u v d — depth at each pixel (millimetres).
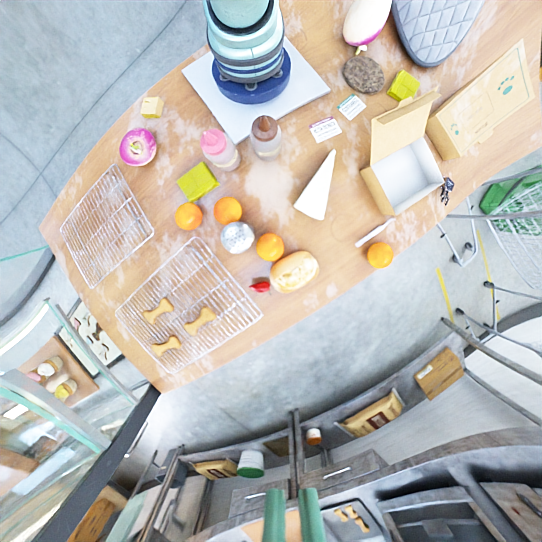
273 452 1637
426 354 1348
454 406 1269
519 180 1035
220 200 449
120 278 553
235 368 1668
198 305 562
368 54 389
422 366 1373
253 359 1640
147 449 2155
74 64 1136
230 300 524
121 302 572
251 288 505
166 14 1050
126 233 522
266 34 240
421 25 352
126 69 1133
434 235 1361
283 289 496
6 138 1273
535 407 1094
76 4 1070
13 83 1186
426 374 1300
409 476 788
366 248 511
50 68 1150
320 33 382
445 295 1467
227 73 337
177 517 1673
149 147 425
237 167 478
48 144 1270
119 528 1430
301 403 1748
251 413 1799
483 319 1517
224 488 1779
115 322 590
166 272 543
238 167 478
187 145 467
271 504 82
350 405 1467
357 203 487
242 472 1448
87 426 390
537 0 371
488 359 1360
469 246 1304
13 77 1178
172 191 494
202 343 557
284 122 449
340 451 1602
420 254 1399
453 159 441
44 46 1126
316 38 386
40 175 1332
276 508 80
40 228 527
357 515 883
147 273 546
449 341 1319
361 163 464
